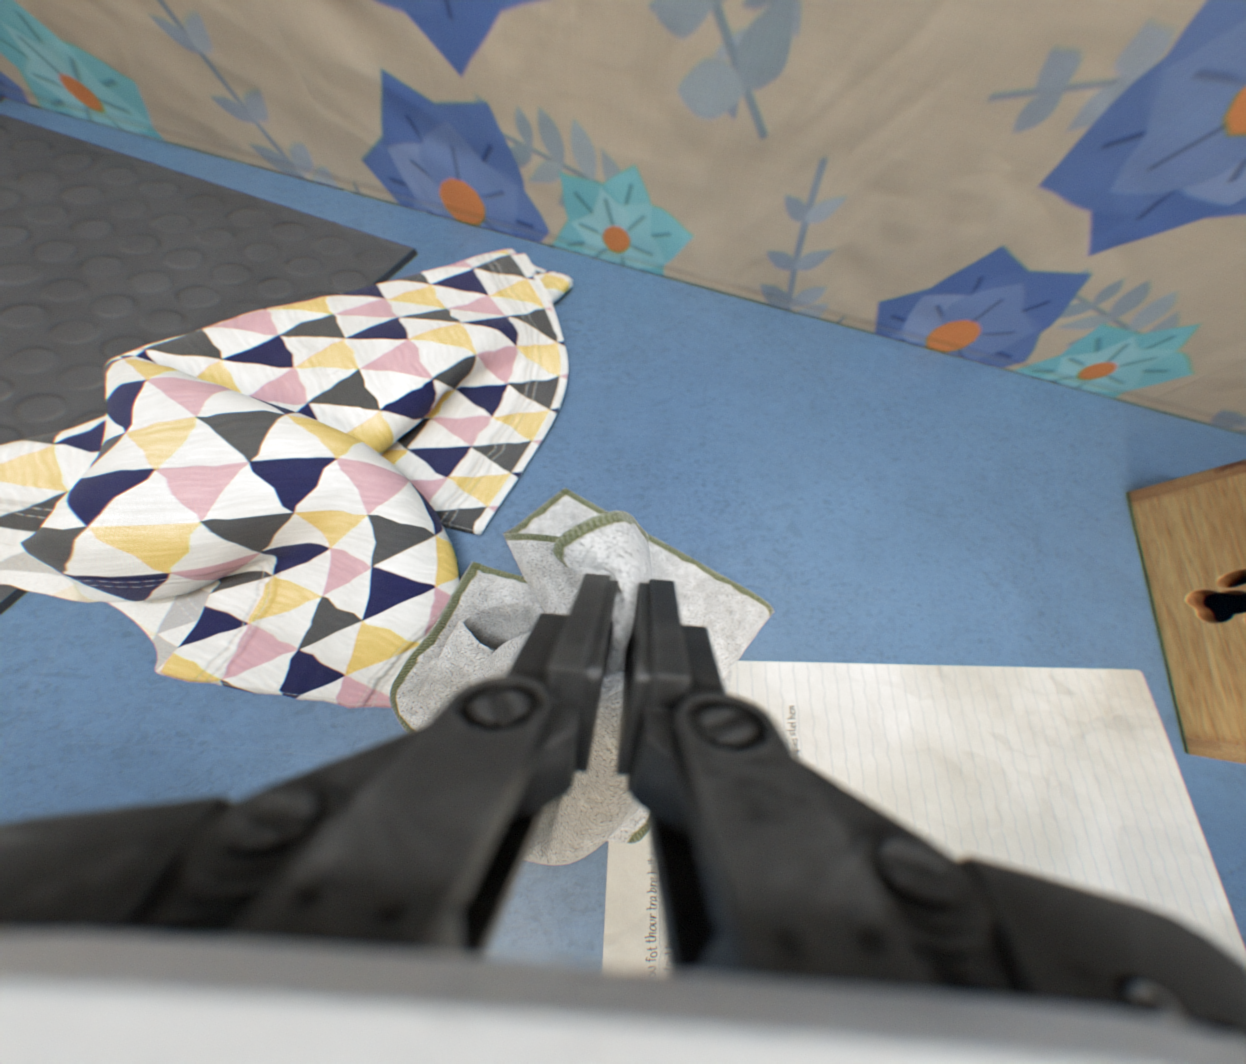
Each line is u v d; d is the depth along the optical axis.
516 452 0.220
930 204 0.214
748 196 0.228
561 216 0.262
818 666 0.205
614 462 0.231
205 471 0.149
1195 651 0.220
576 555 0.096
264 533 0.161
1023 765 0.200
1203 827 0.201
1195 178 0.183
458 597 0.181
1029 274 0.235
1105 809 0.198
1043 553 0.245
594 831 0.125
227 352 0.190
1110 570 0.247
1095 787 0.201
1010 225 0.215
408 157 0.248
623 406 0.244
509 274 0.244
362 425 0.188
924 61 0.168
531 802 0.053
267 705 0.171
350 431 0.187
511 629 0.182
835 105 0.186
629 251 0.274
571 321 0.262
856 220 0.228
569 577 0.178
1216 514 0.227
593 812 0.123
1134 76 0.160
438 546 0.179
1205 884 0.192
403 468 0.209
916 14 0.158
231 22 0.205
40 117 0.265
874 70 0.174
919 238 0.230
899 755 0.195
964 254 0.232
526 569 0.182
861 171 0.207
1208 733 0.208
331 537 0.177
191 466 0.148
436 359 0.198
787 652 0.206
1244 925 0.188
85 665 0.168
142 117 0.260
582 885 0.163
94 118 0.268
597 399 0.244
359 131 0.240
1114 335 0.257
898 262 0.244
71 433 0.180
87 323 0.215
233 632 0.171
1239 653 0.205
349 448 0.166
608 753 0.114
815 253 0.249
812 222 0.234
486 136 0.228
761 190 0.224
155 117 0.258
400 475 0.176
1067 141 0.181
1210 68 0.155
